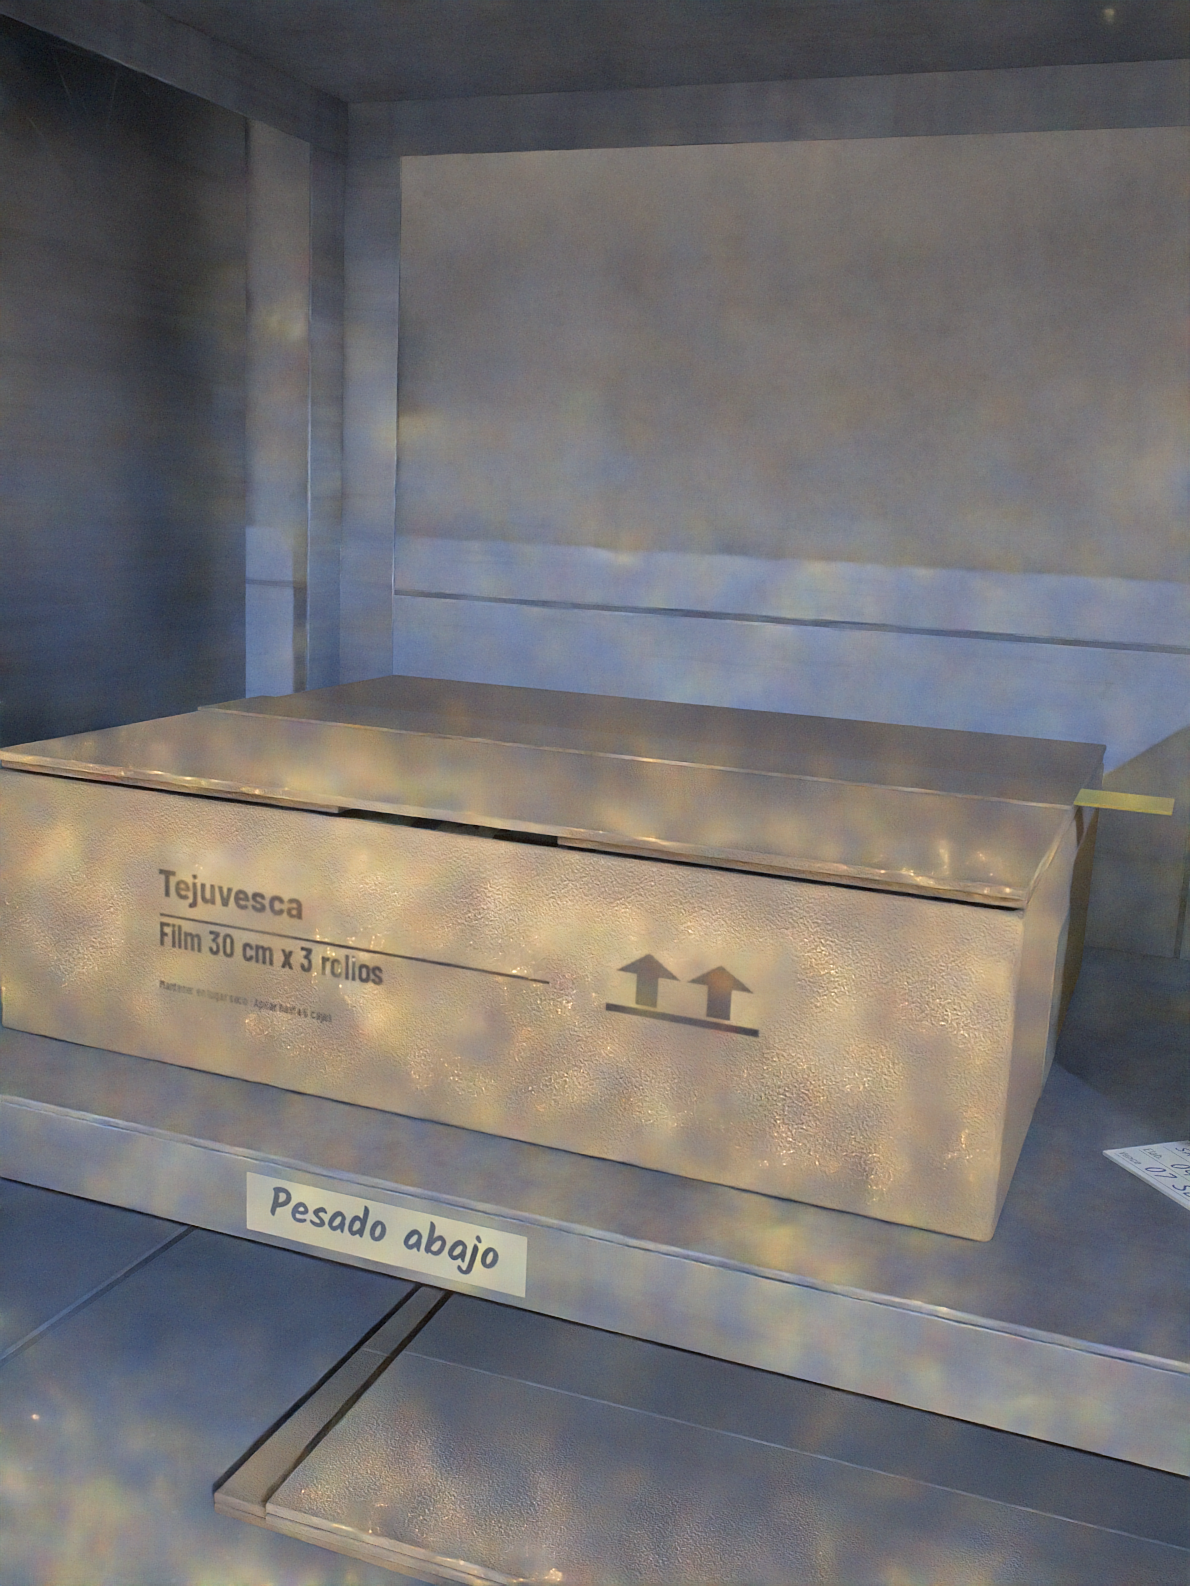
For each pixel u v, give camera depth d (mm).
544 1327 609
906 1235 435
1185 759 718
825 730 676
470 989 482
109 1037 543
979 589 739
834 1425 553
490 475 822
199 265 800
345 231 813
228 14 652
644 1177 464
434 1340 596
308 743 584
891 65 683
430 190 807
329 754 563
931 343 728
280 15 650
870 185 725
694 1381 576
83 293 722
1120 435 704
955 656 749
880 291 732
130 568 776
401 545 849
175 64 666
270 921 507
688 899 448
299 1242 469
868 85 702
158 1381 588
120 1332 620
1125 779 729
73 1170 498
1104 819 736
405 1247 454
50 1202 727
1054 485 718
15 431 691
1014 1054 429
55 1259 675
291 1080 515
